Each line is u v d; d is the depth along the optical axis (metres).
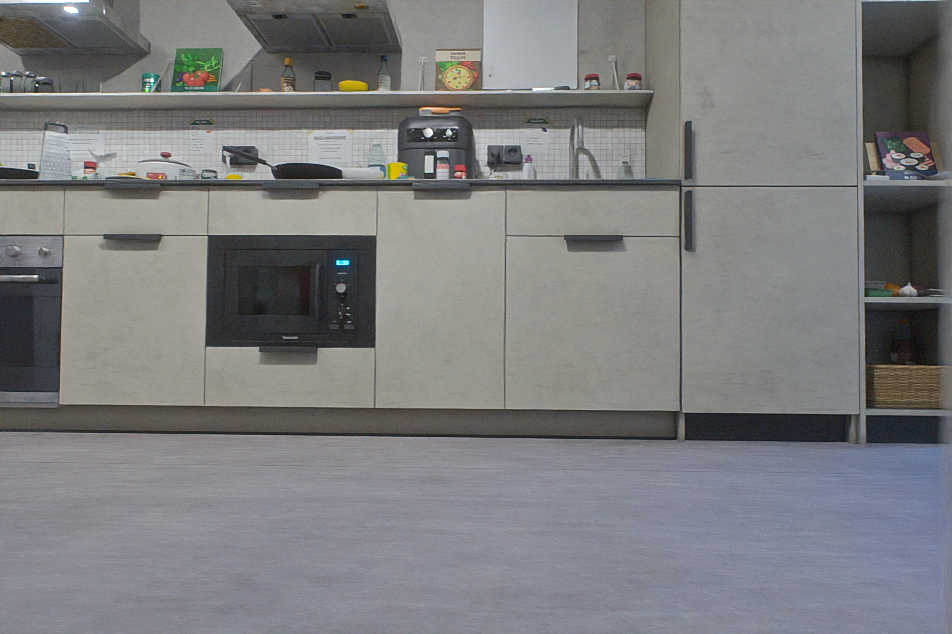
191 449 2.193
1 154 3.184
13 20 2.867
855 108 2.467
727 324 2.458
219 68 3.123
